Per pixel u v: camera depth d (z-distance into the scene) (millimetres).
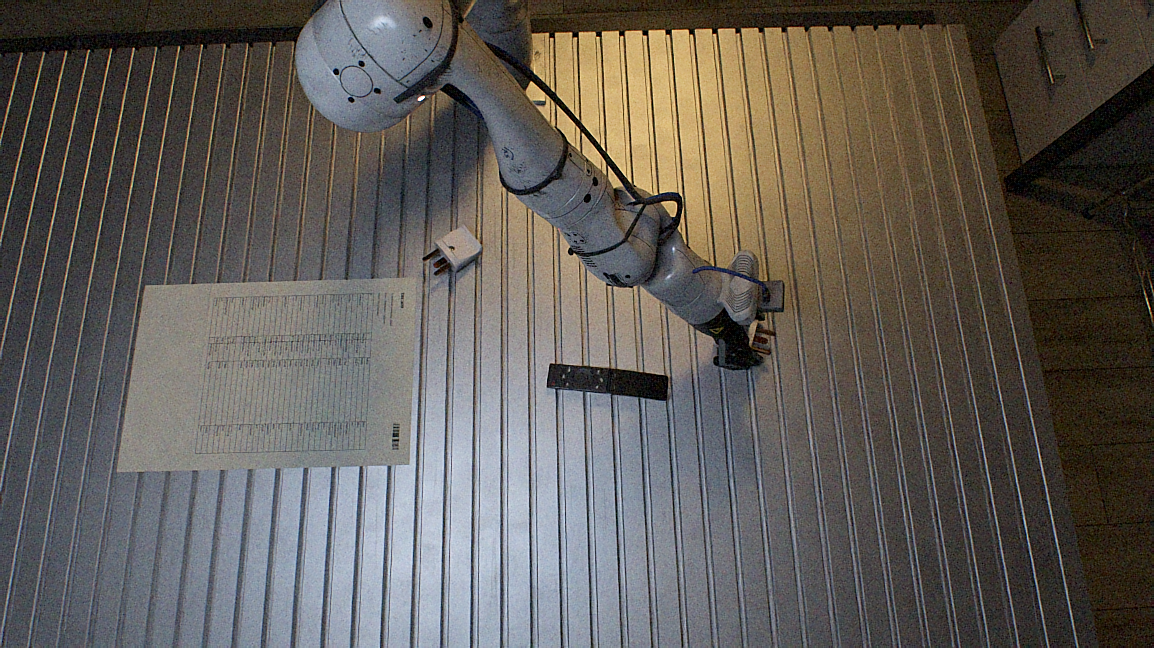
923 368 929
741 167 1016
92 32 1972
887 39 1078
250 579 857
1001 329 944
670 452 911
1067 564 857
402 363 934
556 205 585
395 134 1034
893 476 889
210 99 1054
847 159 1019
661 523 874
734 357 839
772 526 872
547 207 587
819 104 1054
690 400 918
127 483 891
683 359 934
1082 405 1652
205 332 948
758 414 913
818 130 1033
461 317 953
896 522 873
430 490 887
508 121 504
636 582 854
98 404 928
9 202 1007
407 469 895
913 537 868
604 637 837
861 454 897
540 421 912
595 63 1068
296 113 1045
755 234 985
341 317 953
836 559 861
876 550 863
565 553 876
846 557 861
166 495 895
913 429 906
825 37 1080
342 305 958
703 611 844
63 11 1995
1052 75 1620
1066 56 1618
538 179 557
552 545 867
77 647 835
